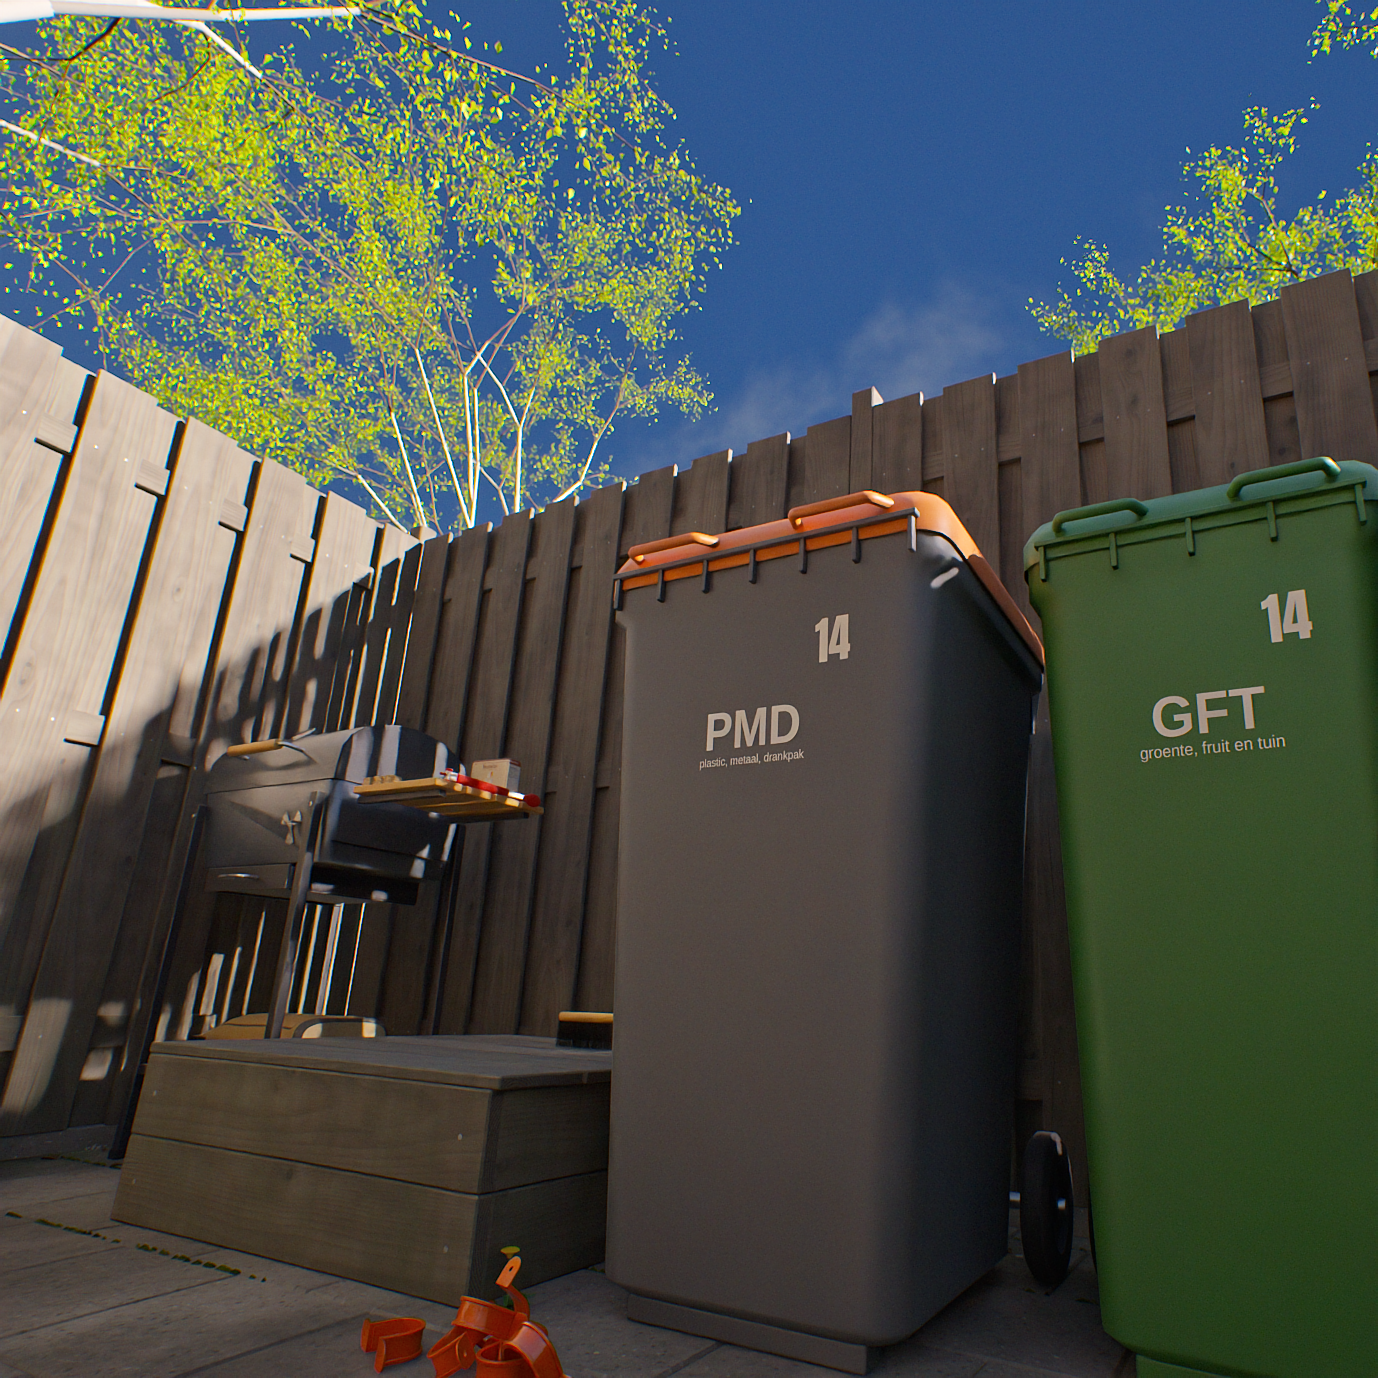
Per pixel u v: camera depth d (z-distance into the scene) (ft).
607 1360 3.433
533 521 10.064
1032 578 4.335
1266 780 3.612
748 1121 3.752
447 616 10.353
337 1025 7.076
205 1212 4.852
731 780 4.198
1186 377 6.856
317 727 9.369
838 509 4.087
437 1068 4.406
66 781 7.492
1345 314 6.298
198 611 8.543
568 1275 4.434
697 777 4.291
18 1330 3.644
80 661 7.571
